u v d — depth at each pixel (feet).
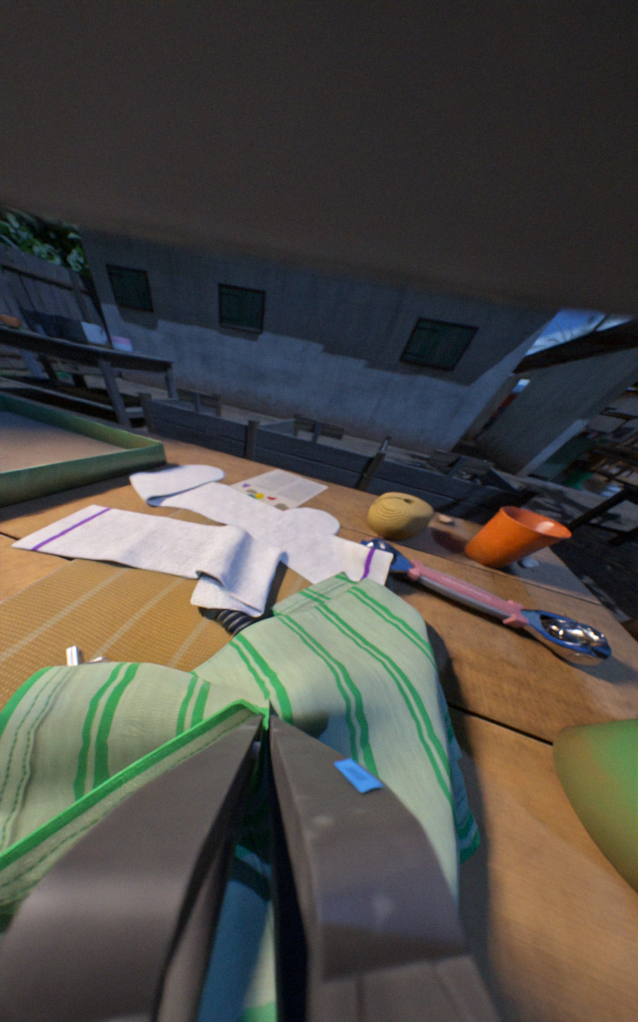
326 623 0.626
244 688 0.428
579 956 0.315
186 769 0.178
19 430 1.346
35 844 0.251
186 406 6.698
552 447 11.374
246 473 1.482
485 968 0.297
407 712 0.440
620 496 5.966
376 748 0.401
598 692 0.649
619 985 0.303
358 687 0.434
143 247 11.014
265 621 0.569
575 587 1.073
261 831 0.254
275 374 12.960
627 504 11.893
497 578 1.019
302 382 12.816
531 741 0.519
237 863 0.261
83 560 0.698
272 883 0.173
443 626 0.742
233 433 5.445
